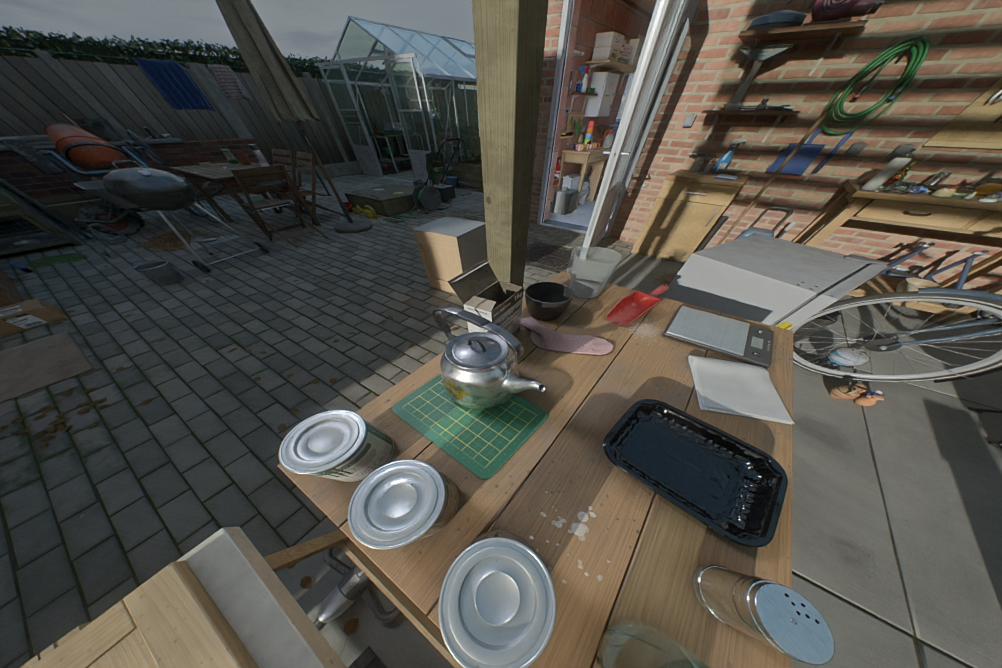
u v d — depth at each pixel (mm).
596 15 2703
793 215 2214
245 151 4474
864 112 1666
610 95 3393
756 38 1613
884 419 1319
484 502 369
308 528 960
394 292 2193
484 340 417
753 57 1653
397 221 3497
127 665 287
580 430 454
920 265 2023
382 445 385
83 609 803
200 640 298
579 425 461
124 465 1123
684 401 501
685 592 302
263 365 1565
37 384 1437
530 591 230
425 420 463
